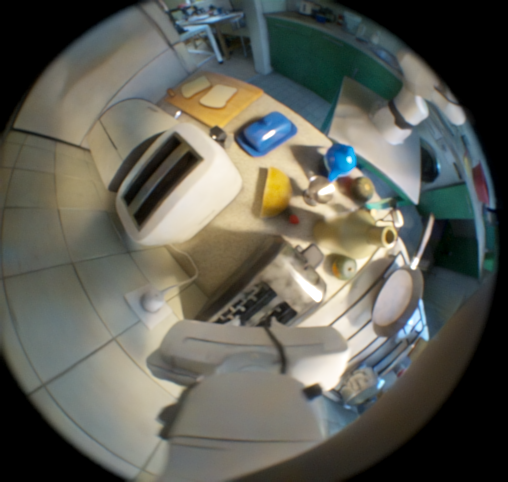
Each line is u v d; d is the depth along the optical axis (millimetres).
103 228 285
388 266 318
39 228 119
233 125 393
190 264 454
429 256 924
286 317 254
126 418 72
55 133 178
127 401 96
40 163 134
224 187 304
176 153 233
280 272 233
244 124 387
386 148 317
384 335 291
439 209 566
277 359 104
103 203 330
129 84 278
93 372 92
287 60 759
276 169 358
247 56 1087
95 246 237
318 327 155
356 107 318
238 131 393
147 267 338
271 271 235
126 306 220
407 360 315
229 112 371
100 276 210
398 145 299
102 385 88
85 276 181
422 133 361
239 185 371
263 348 109
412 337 320
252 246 416
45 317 77
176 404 58
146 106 327
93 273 200
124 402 92
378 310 323
